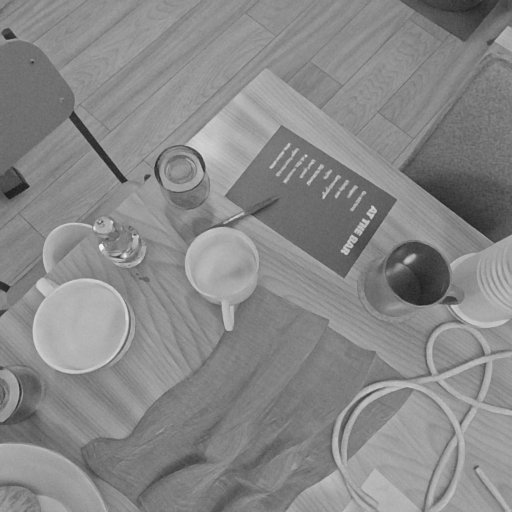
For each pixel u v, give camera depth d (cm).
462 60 161.0
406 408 55.6
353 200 63.4
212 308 58.6
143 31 161.7
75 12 163.5
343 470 52.0
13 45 63.7
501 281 46.2
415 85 157.6
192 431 53.9
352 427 54.6
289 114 67.3
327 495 52.6
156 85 155.4
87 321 57.2
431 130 66.0
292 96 68.2
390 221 62.7
